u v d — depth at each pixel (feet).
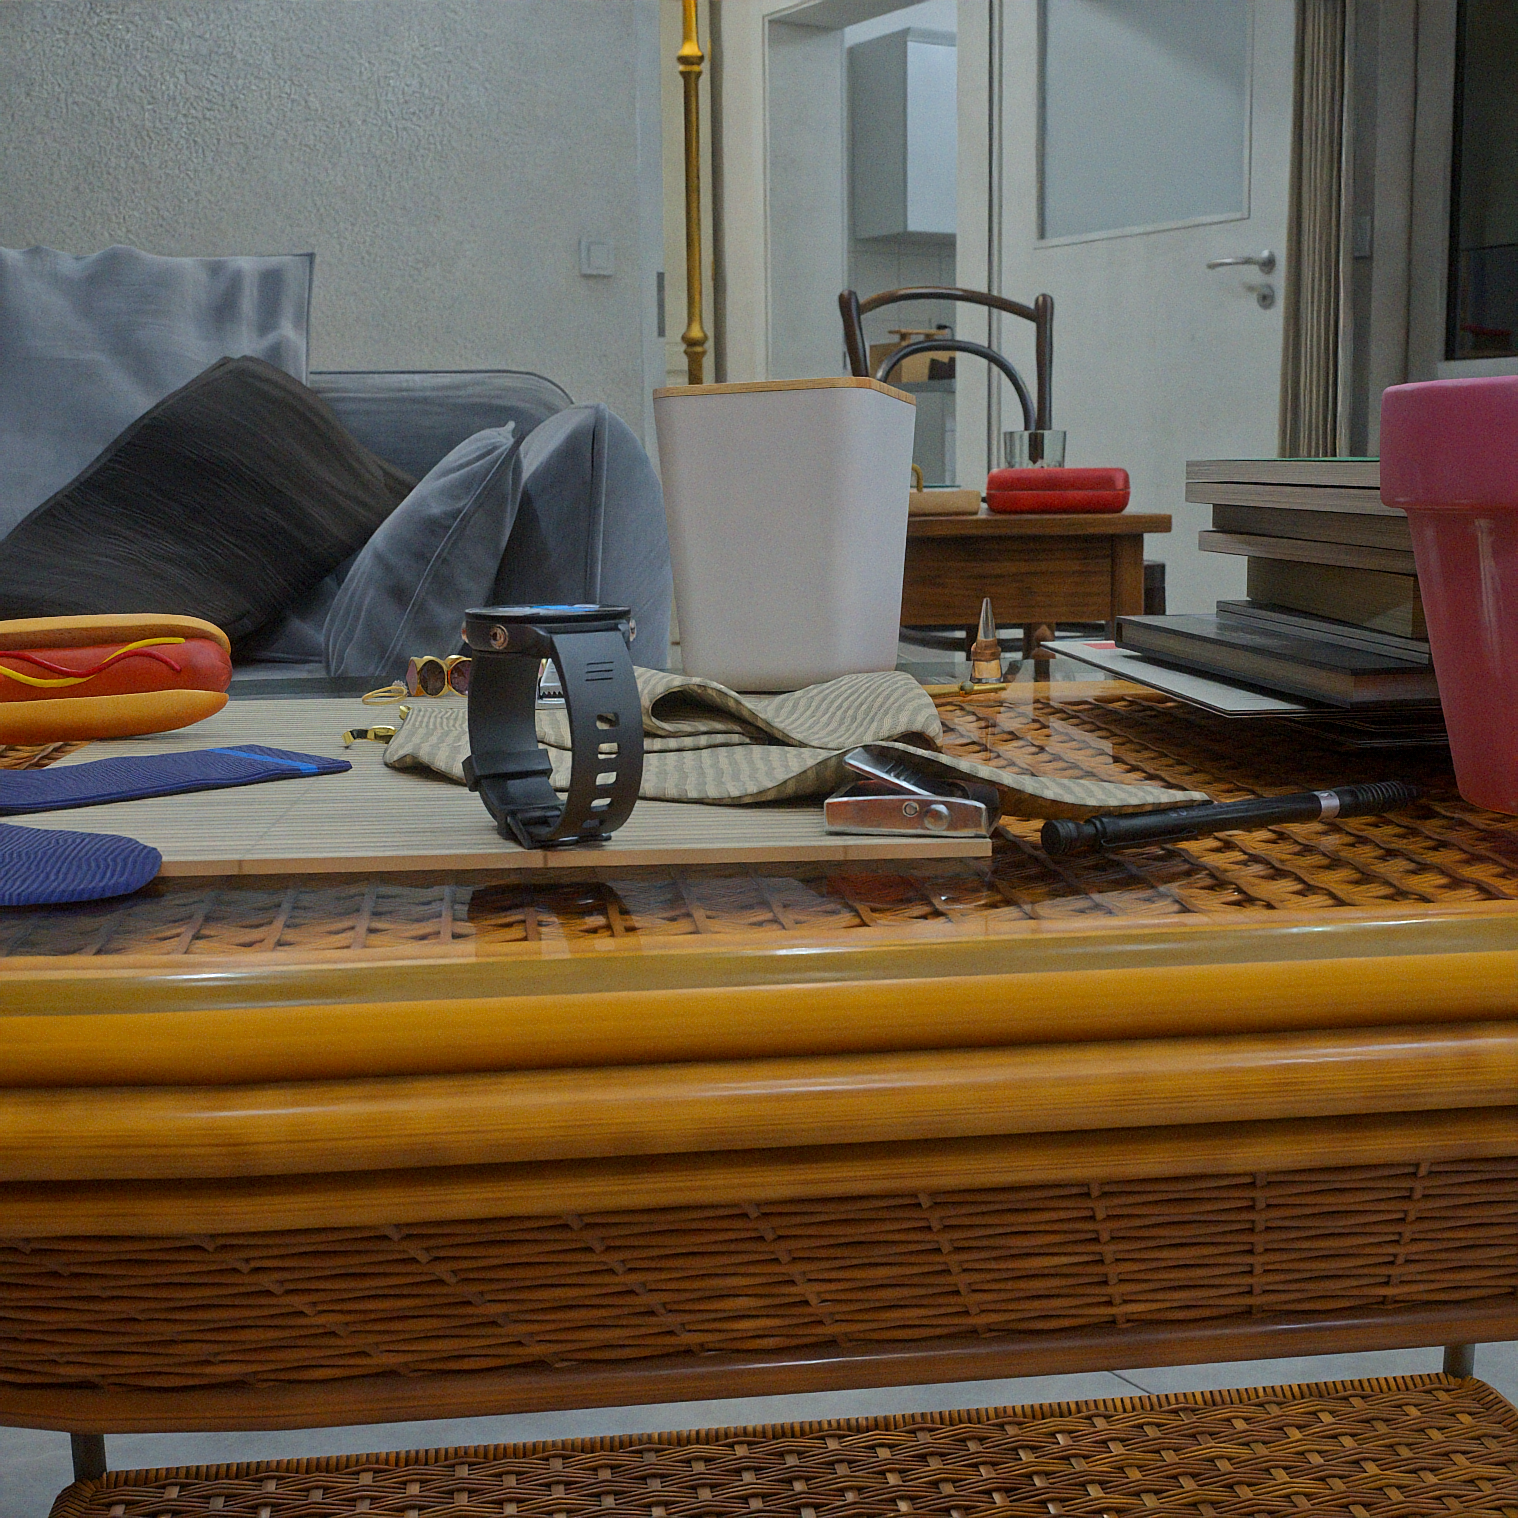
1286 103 14.832
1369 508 2.359
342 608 5.599
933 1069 1.563
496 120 15.245
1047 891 1.899
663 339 16.159
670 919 1.828
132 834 1.867
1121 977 1.581
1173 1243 1.769
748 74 21.810
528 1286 1.693
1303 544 2.619
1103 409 16.778
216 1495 3.048
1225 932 1.620
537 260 15.556
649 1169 1.574
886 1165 1.598
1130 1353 1.841
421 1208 1.553
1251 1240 1.760
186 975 1.519
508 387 7.811
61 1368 1.724
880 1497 3.021
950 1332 1.821
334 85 14.557
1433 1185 1.728
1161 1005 1.586
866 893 1.910
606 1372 1.782
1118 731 2.929
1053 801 1.812
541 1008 1.521
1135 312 16.359
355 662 5.418
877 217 25.016
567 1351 1.777
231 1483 3.078
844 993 1.551
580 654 1.705
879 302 10.262
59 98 13.572
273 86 14.325
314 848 1.788
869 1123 1.550
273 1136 1.490
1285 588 2.811
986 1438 3.205
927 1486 3.056
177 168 14.039
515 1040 1.521
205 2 14.007
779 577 2.870
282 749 2.337
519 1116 1.513
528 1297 1.693
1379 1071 1.601
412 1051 1.512
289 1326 1.692
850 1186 1.599
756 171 21.754
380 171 14.813
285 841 1.823
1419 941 1.623
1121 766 2.643
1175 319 15.986
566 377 15.801
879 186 24.925
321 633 6.292
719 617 2.907
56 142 13.595
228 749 2.342
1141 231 16.201
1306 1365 4.535
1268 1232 1.761
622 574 5.498
